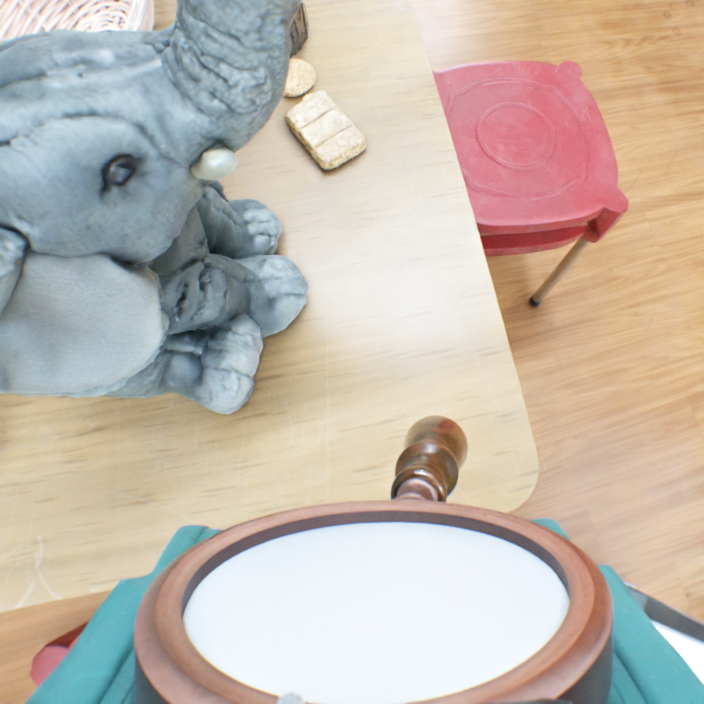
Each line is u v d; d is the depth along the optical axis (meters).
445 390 0.334
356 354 0.340
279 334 0.342
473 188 0.707
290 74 0.403
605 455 1.032
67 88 0.148
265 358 0.336
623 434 1.049
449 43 1.420
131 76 0.157
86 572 0.282
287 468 0.311
